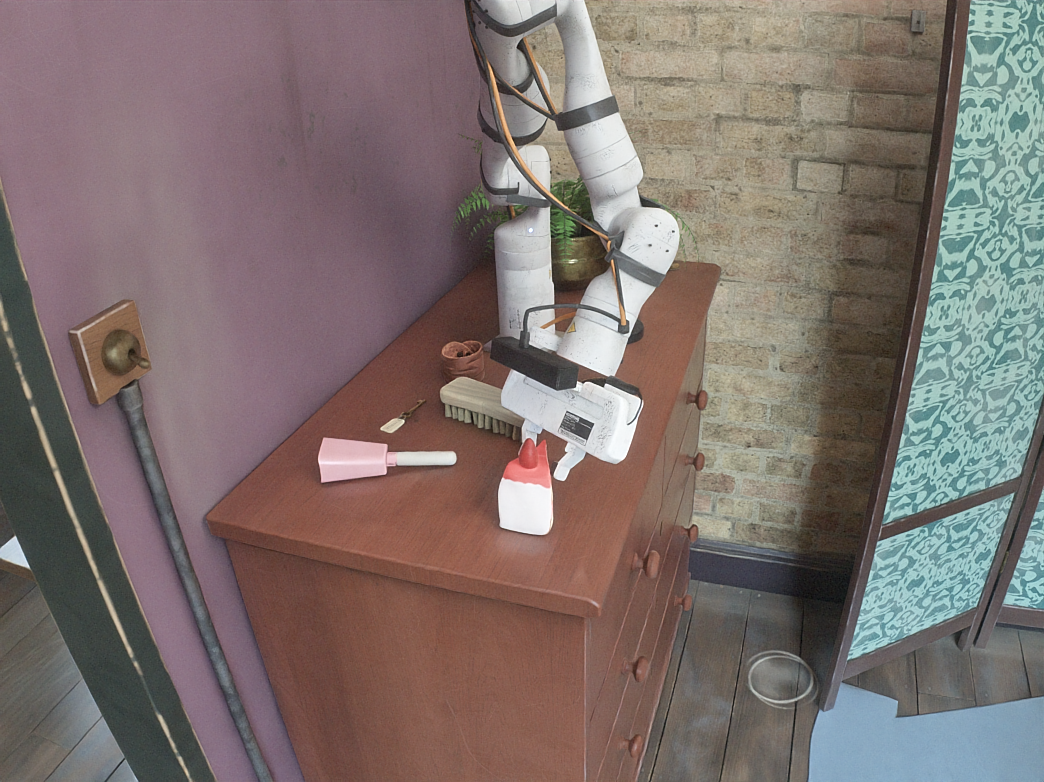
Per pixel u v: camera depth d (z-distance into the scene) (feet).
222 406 3.335
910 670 6.320
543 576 2.871
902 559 5.460
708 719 6.053
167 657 3.137
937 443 5.006
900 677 6.265
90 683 3.170
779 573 7.127
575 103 2.870
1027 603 6.117
